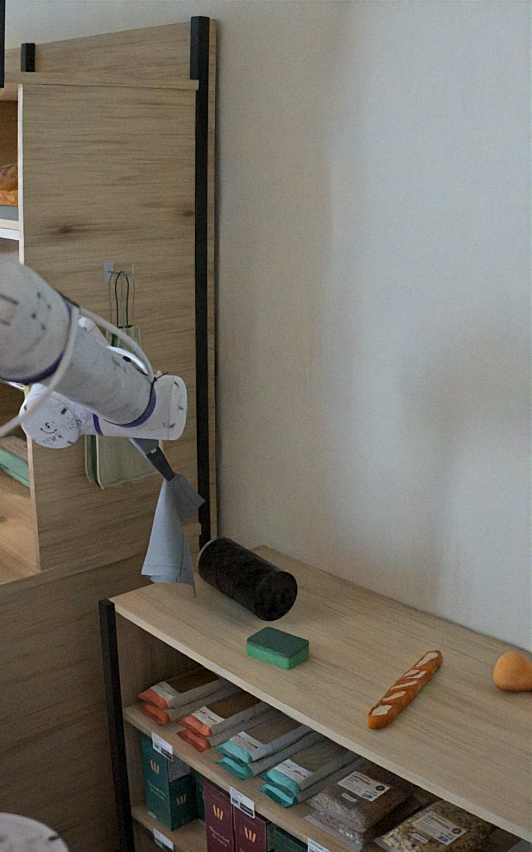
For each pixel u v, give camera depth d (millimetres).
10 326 905
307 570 1975
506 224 1614
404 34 1727
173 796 1791
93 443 1888
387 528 1858
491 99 1612
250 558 1800
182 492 1742
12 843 796
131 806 1866
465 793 1238
